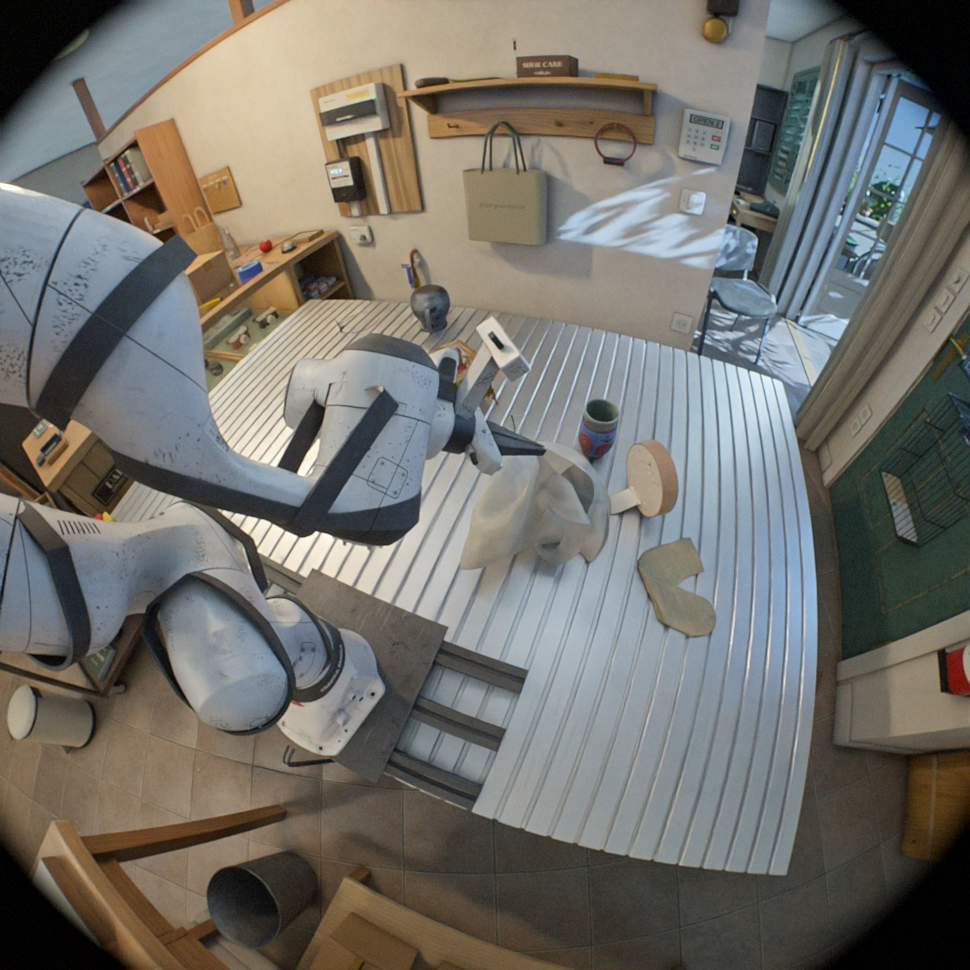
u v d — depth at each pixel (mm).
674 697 551
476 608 676
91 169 2442
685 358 1077
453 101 983
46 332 90
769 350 2270
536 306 1643
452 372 428
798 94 1686
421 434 313
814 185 1692
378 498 291
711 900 664
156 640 249
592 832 426
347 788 1023
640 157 946
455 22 725
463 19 712
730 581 649
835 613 1183
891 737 652
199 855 805
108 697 1072
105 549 192
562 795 470
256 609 286
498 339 369
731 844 373
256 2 1119
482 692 585
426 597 694
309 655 399
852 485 1321
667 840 397
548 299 1588
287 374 1165
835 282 2046
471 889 802
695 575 680
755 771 434
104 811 831
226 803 950
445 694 587
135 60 1142
